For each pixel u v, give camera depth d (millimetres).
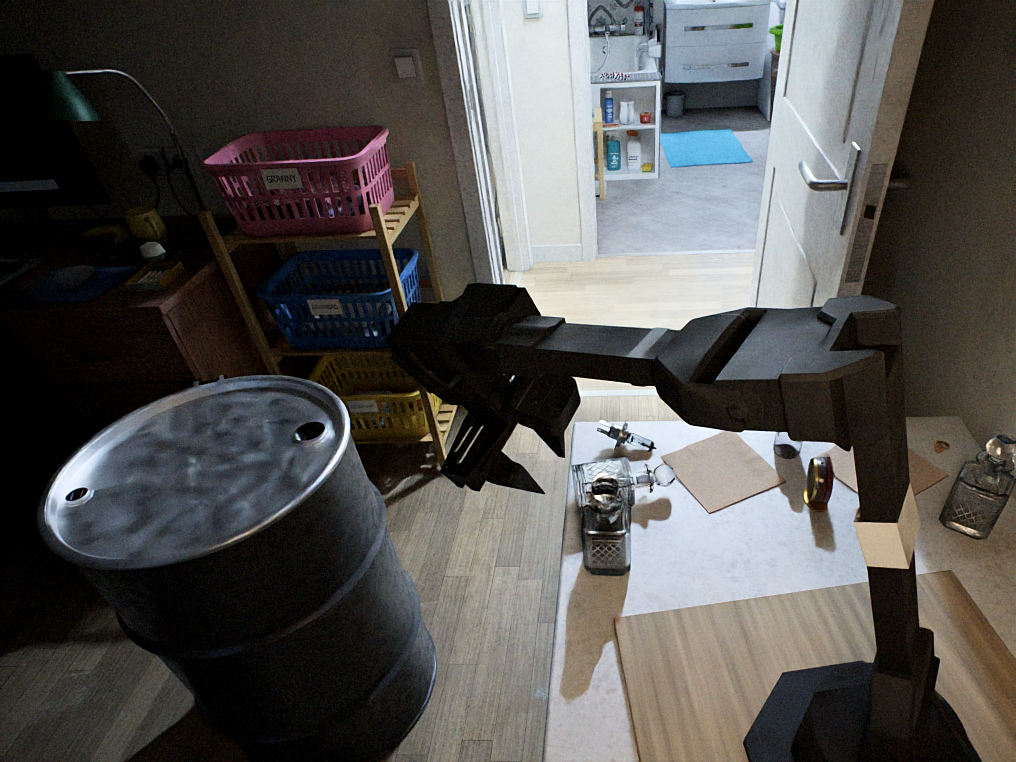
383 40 1615
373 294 1690
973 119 953
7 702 1526
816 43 1234
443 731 1420
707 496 860
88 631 1672
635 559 787
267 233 1613
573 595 750
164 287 1519
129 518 960
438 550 1828
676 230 3536
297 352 1839
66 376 1604
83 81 1701
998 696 622
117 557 900
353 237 1600
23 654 1628
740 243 3360
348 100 1709
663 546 800
